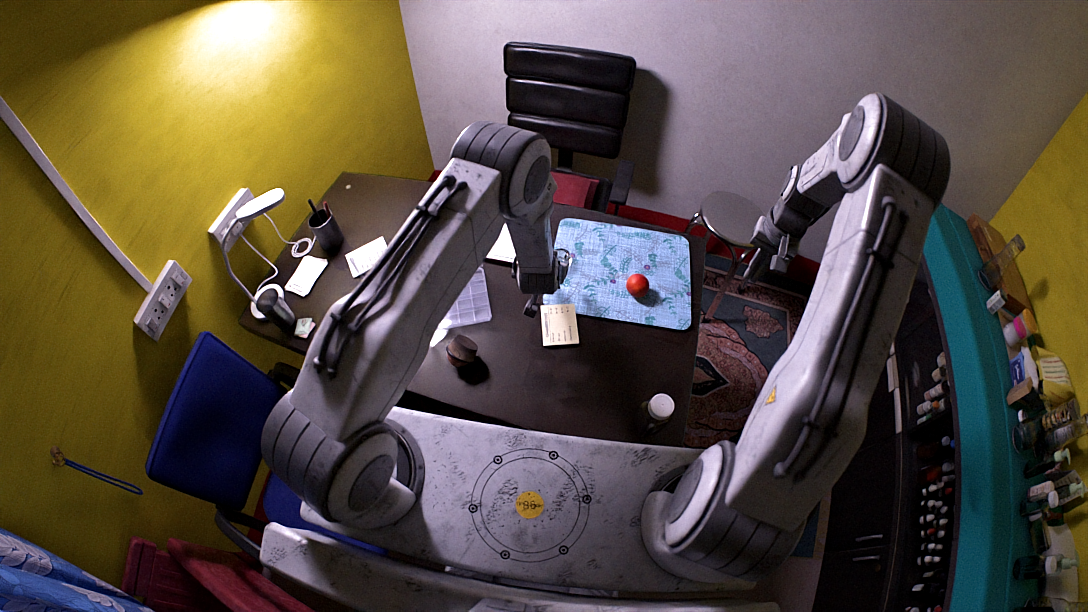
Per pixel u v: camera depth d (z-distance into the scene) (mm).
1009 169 770
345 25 1036
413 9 1262
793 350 273
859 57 890
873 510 1017
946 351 845
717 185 1662
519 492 409
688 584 353
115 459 559
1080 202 418
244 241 989
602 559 372
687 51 1183
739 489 253
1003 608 305
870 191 208
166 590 599
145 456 675
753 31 1014
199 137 694
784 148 1369
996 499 465
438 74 1545
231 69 695
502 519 394
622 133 1493
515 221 490
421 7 1250
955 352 788
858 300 212
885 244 207
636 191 1851
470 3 1213
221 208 860
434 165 2060
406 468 419
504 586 361
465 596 288
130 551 523
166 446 634
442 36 1368
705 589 349
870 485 1093
